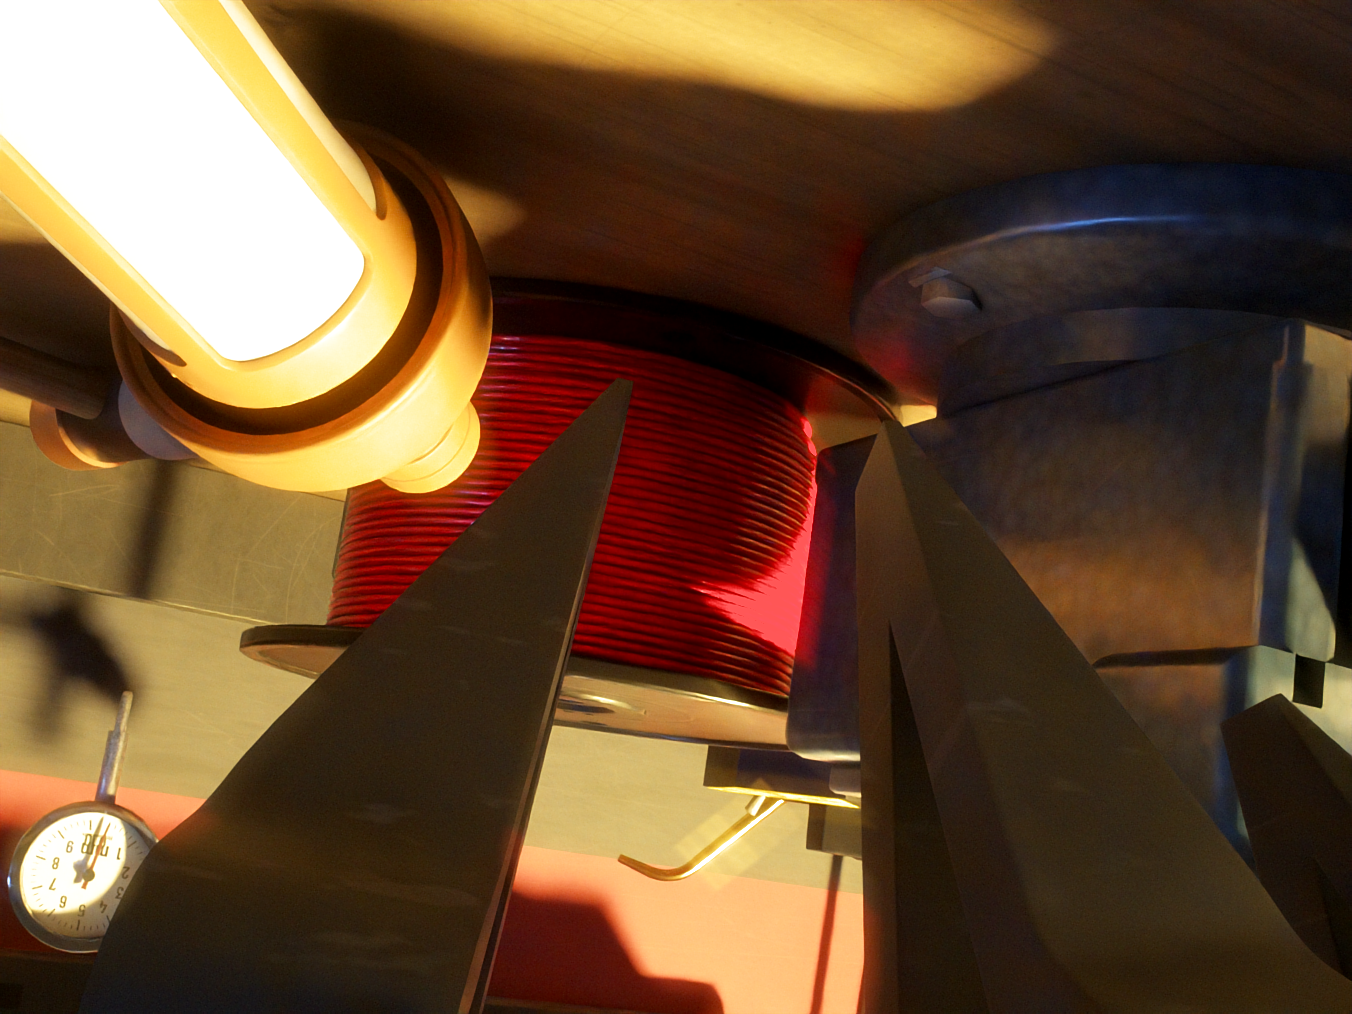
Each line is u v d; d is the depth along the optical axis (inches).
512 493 5.02
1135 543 13.04
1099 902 4.16
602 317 18.11
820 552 17.33
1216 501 12.36
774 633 19.48
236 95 10.64
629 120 13.59
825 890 38.17
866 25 11.53
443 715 4.26
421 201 15.06
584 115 13.62
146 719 31.35
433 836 3.95
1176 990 3.78
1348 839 6.91
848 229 15.18
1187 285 13.33
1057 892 4.16
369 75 13.48
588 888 35.33
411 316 13.77
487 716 4.29
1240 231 12.69
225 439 13.60
